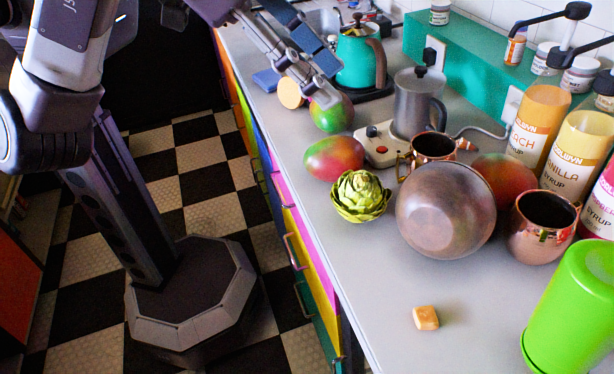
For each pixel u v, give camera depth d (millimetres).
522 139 690
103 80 2506
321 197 745
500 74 824
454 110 928
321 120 849
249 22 371
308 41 457
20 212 1978
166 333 1303
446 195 522
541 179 675
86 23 366
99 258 1885
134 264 1323
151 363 1472
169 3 399
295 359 1438
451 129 872
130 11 865
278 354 1458
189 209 2091
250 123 1537
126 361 1486
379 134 837
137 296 1395
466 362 495
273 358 1448
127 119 2705
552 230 523
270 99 1043
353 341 799
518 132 693
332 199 667
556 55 598
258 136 1372
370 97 983
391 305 564
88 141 478
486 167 656
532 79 781
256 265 1776
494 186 635
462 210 515
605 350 374
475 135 848
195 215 2053
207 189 2201
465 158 794
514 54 806
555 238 530
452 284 581
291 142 887
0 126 425
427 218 533
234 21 372
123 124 2717
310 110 884
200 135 2621
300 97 951
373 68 956
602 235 584
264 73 1113
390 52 1197
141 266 1320
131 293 1411
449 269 601
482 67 871
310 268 1040
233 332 1373
